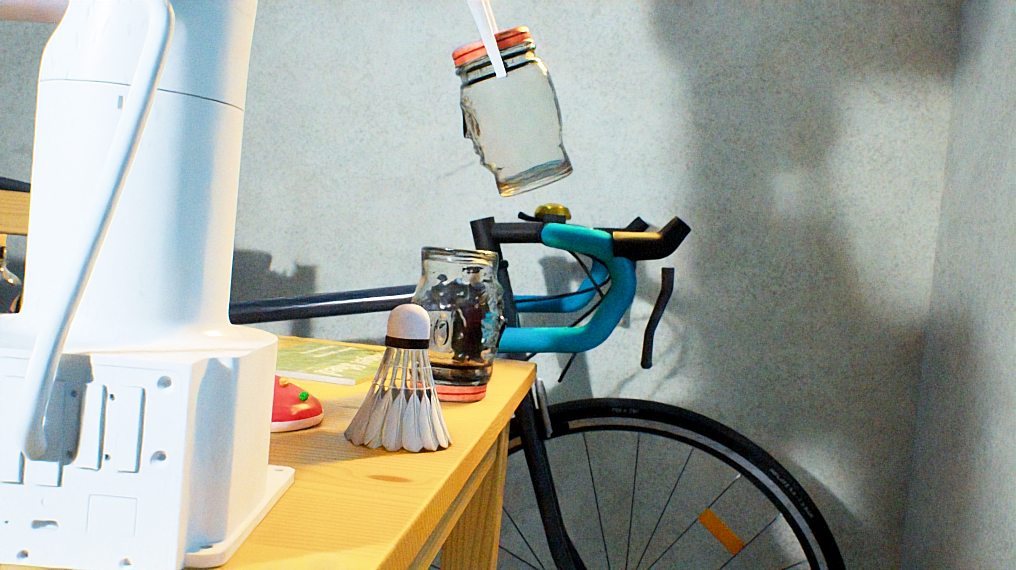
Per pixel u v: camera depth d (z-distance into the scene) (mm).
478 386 721
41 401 300
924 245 1396
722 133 1443
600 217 1479
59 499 312
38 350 300
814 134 1419
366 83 1540
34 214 356
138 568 314
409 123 1529
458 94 1513
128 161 323
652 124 1461
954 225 1306
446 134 1518
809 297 1426
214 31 361
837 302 1420
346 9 1543
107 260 346
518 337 999
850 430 1421
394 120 1533
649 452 1475
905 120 1396
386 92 1534
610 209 1476
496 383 833
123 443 311
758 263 1438
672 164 1457
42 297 351
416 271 1532
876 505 1417
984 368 1121
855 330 1416
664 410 1217
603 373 1483
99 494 312
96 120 343
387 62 1533
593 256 1161
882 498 1415
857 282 1414
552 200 1491
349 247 1551
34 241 355
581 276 1486
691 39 1447
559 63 1484
